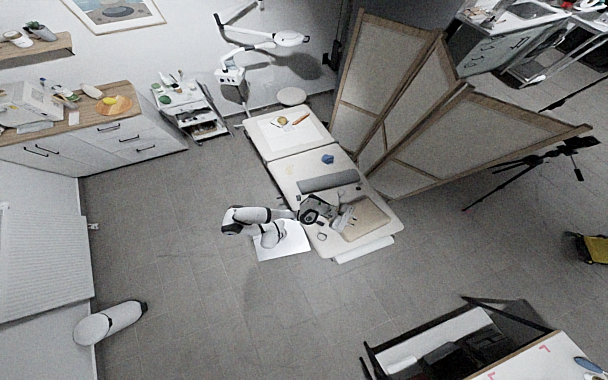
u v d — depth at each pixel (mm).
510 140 861
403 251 2028
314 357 1664
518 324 1760
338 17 1967
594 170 2432
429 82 999
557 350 1108
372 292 1869
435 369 1488
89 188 2338
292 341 1710
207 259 1997
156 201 2267
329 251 1393
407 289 1880
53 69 1583
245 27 1767
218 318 1783
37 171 1964
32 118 1578
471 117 864
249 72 2219
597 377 1027
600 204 2243
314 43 2150
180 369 1632
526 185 2348
